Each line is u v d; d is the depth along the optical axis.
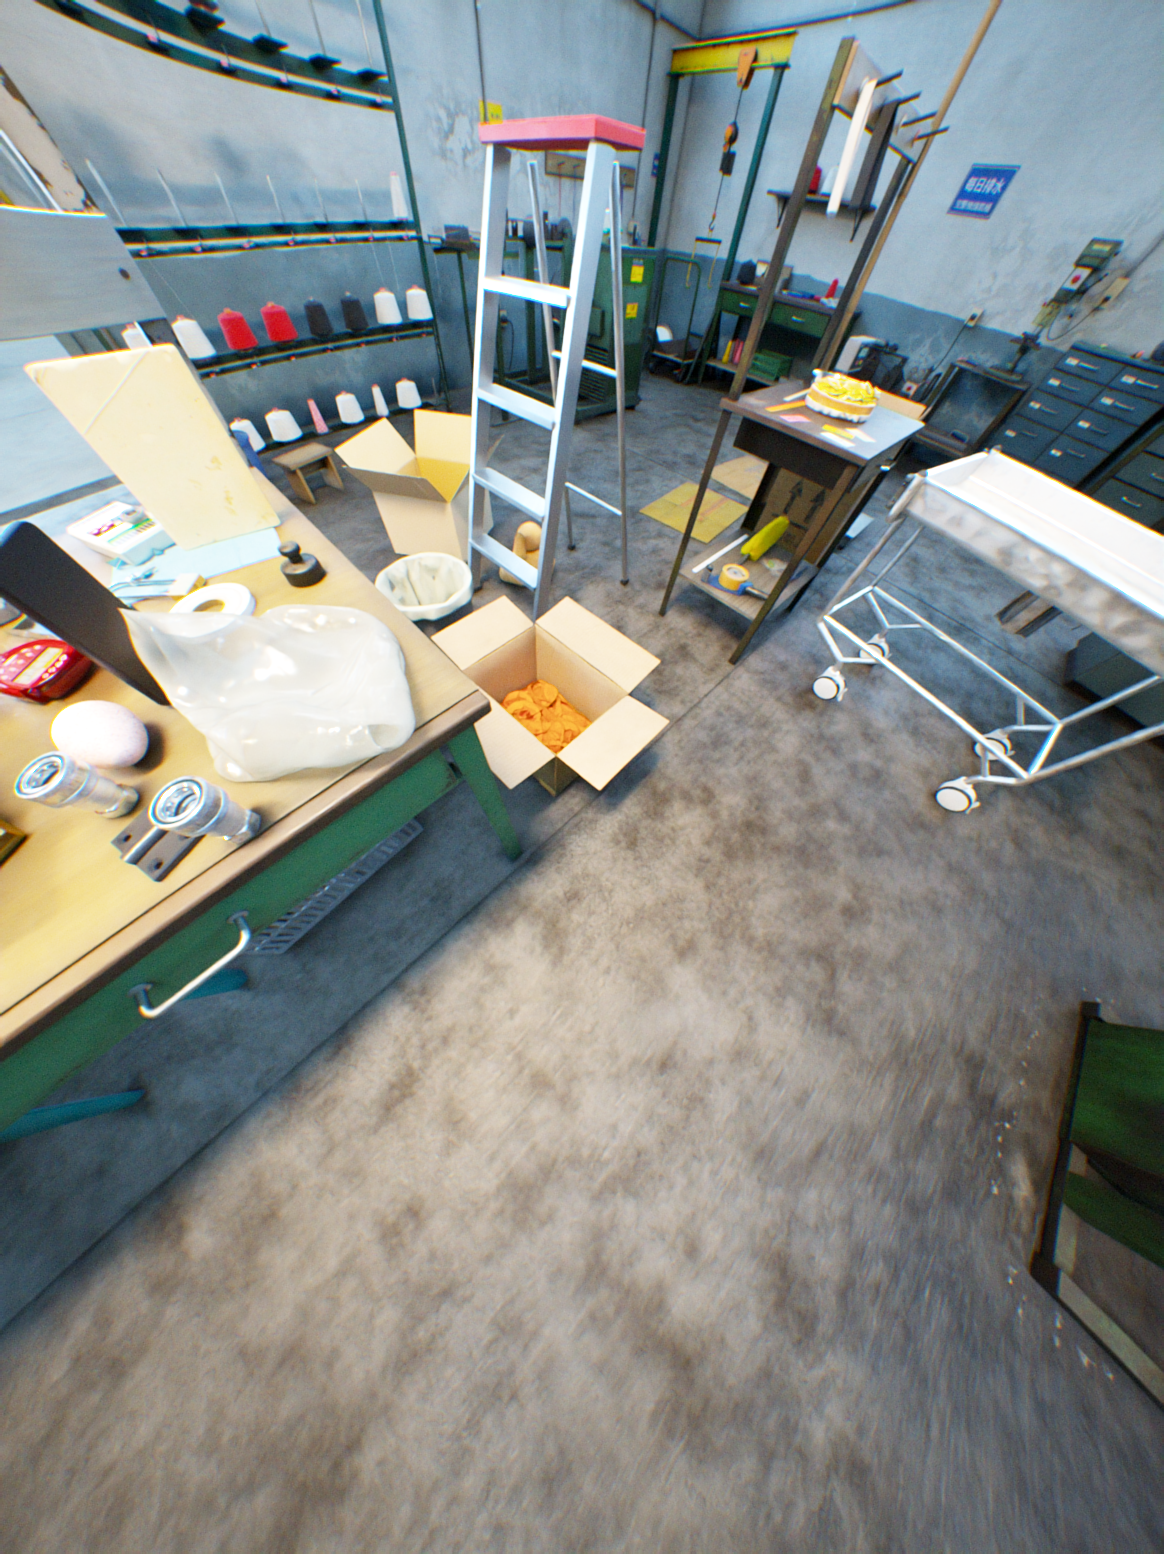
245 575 0.449
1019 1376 0.581
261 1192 0.658
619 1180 0.717
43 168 0.325
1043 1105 0.800
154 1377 0.526
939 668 1.604
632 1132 0.761
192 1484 0.487
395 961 0.903
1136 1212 0.609
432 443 1.653
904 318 2.600
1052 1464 0.544
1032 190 1.890
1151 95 1.609
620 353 0.933
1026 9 1.679
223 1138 0.695
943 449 2.597
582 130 0.557
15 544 0.220
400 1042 0.818
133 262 0.381
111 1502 0.480
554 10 1.862
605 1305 0.614
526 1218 0.676
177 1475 0.489
